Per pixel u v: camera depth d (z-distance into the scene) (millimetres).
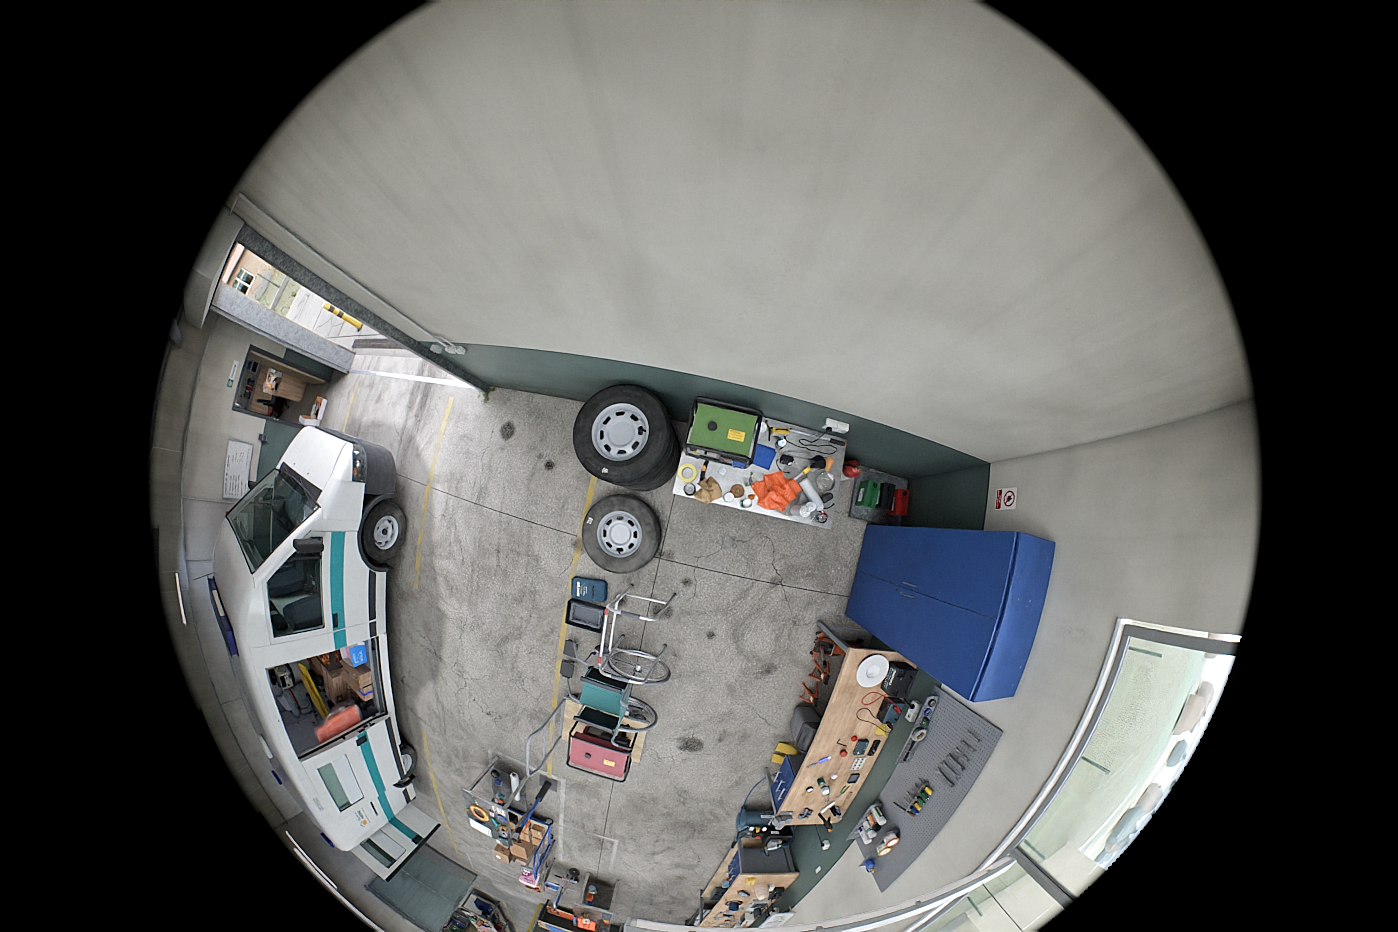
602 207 768
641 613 3105
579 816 2840
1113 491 846
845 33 153
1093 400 770
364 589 2415
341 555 2084
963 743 1330
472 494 3198
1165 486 483
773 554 3154
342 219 525
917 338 1044
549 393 3184
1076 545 1065
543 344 1931
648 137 507
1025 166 242
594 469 2289
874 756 2125
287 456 1984
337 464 2101
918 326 975
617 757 2383
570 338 1789
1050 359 755
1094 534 946
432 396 3299
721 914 1854
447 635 3056
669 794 2902
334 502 1985
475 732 2939
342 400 3321
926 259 673
